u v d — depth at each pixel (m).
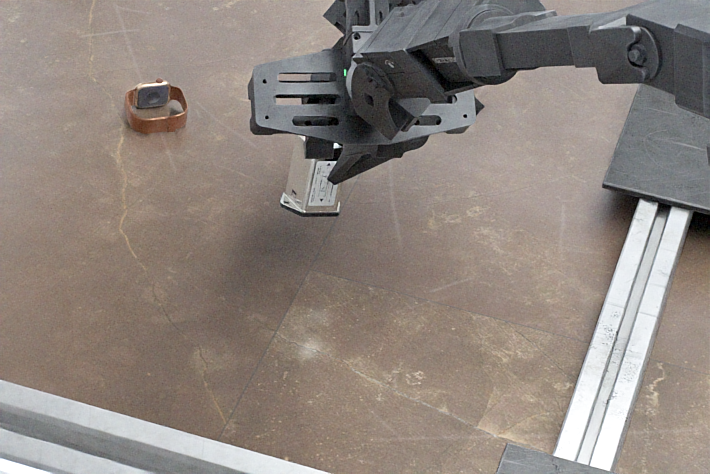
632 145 1.595
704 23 0.936
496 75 1.125
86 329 1.446
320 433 1.382
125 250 1.518
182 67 1.713
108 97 1.670
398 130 1.284
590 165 1.649
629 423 1.414
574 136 1.679
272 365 1.432
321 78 1.490
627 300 1.457
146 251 1.519
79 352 1.426
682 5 0.976
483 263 1.540
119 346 1.435
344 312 1.482
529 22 1.129
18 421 0.591
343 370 1.433
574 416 1.356
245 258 1.522
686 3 0.978
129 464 0.584
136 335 1.445
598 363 1.400
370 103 1.274
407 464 1.365
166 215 1.555
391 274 1.521
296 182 1.492
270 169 1.611
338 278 1.512
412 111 1.279
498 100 1.712
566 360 1.460
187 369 1.421
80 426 0.586
